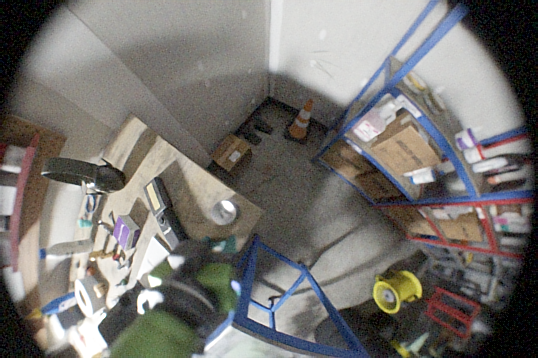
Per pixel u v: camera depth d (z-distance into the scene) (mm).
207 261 112
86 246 187
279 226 1086
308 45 526
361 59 424
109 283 192
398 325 610
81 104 136
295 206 1113
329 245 1043
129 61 185
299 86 896
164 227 196
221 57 467
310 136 1227
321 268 1006
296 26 437
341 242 1042
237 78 681
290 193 1133
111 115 239
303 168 1169
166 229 196
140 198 237
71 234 206
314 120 1170
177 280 71
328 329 743
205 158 978
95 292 162
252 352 147
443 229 488
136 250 215
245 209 230
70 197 191
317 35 437
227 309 83
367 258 996
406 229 912
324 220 1084
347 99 734
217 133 919
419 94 239
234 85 709
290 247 1052
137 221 228
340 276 980
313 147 1205
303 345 170
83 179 140
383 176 711
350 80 589
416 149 372
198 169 245
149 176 246
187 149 731
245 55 572
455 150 196
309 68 688
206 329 59
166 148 257
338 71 585
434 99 188
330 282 974
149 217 229
